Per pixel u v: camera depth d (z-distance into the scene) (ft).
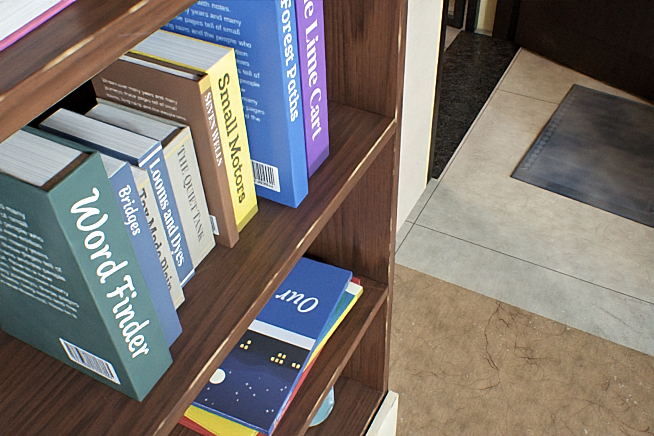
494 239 6.418
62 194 1.102
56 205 1.098
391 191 2.517
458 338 5.618
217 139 1.626
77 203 1.141
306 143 1.968
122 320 1.364
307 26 1.745
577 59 8.279
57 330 1.479
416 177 6.531
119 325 1.360
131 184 1.308
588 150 7.294
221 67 1.571
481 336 5.624
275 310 2.685
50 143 1.186
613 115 7.732
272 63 1.641
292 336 2.591
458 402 5.191
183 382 1.561
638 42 7.577
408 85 5.421
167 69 1.547
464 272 6.135
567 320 5.709
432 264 6.219
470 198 6.842
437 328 5.699
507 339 5.593
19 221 1.195
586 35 8.020
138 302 1.395
